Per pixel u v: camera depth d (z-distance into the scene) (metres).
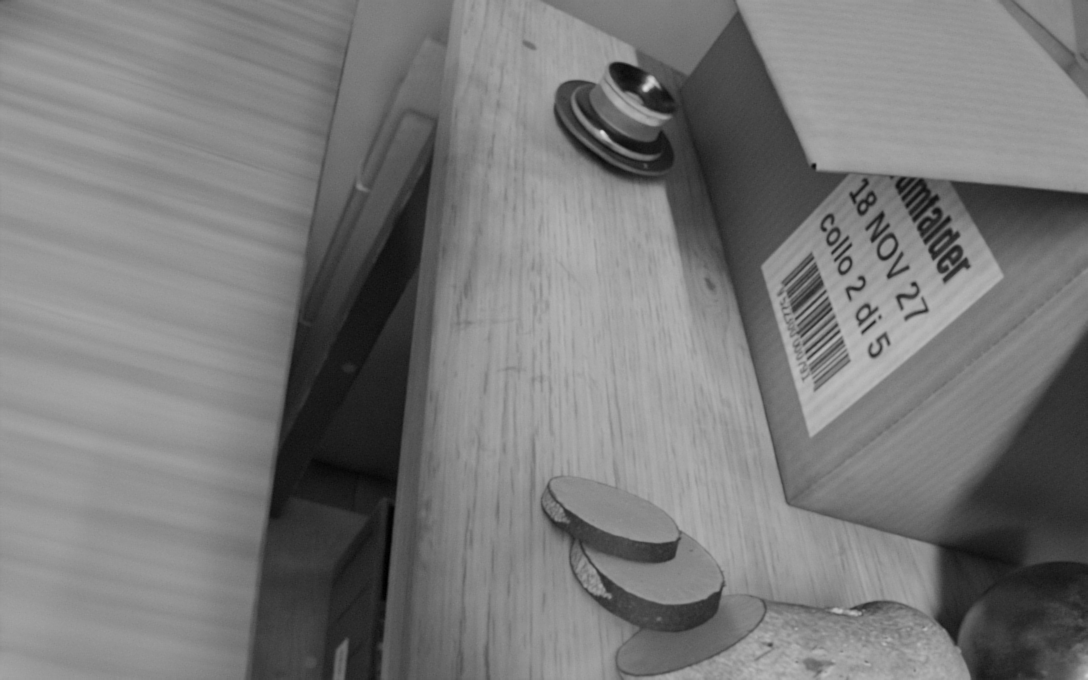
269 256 0.262
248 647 0.183
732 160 0.505
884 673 0.226
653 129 0.467
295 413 0.886
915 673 0.229
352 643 0.851
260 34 0.335
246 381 0.229
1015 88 0.272
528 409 0.327
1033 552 0.424
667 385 0.380
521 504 0.296
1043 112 0.262
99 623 0.168
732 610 0.265
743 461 0.373
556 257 0.399
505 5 0.556
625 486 0.327
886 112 0.250
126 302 0.224
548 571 0.283
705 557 0.290
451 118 0.438
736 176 0.495
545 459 0.315
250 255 0.258
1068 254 0.267
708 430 0.375
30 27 0.270
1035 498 0.377
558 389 0.343
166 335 0.224
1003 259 0.295
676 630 0.250
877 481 0.355
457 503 0.283
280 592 0.987
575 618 0.276
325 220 1.216
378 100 1.066
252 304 0.246
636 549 0.260
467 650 0.249
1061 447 0.343
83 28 0.283
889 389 0.331
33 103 0.249
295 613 0.980
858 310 0.364
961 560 0.414
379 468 1.330
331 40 0.358
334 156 1.130
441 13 0.976
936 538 0.401
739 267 0.463
